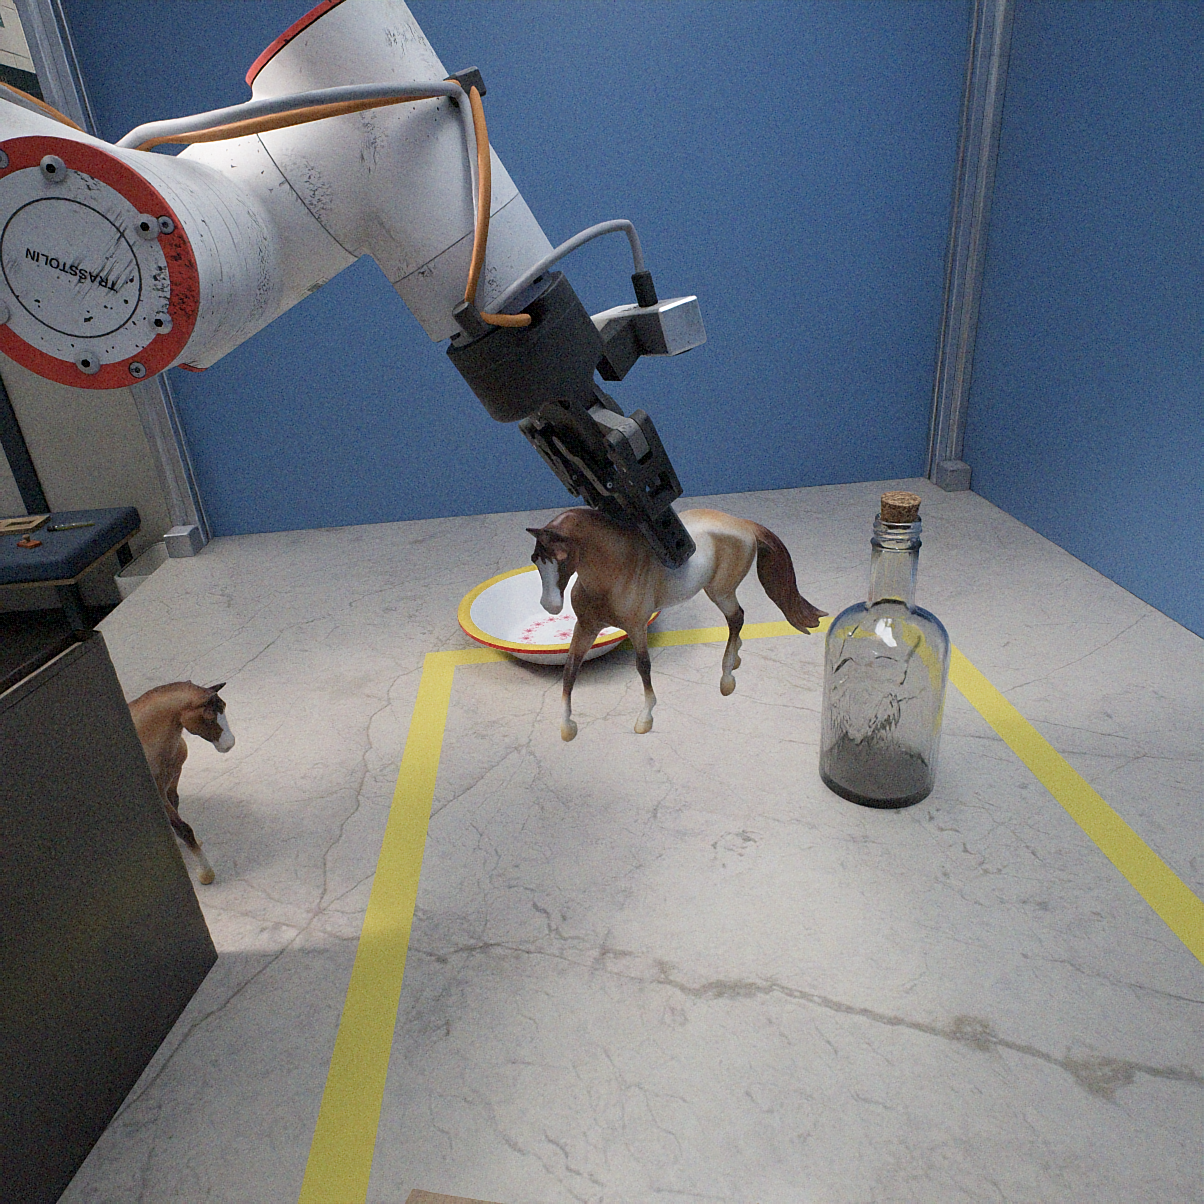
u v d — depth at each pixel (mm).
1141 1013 462
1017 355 1105
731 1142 414
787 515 1216
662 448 435
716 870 582
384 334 1188
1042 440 1065
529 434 524
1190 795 620
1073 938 511
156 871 481
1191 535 825
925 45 1085
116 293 284
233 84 1051
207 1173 417
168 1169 420
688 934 533
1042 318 1041
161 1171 419
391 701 816
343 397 1220
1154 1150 397
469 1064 461
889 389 1271
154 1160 424
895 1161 401
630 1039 468
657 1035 470
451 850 618
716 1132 419
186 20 1020
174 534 1208
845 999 483
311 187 371
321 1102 446
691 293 1193
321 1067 465
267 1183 410
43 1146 400
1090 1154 398
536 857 606
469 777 697
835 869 576
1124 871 556
